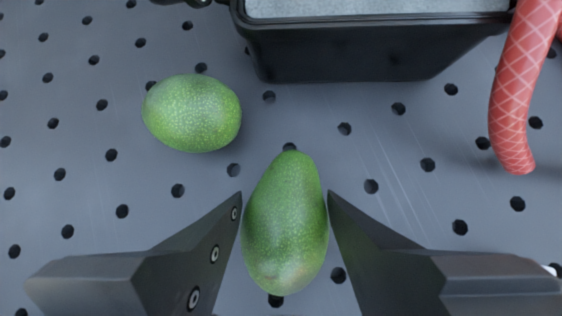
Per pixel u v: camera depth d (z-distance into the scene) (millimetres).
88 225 165
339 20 109
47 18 210
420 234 150
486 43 177
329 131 169
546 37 92
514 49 99
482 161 158
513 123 114
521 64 99
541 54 95
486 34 113
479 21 105
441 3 112
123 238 161
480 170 157
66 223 166
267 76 165
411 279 54
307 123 172
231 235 105
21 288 158
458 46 127
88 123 183
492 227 149
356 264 86
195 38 194
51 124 188
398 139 165
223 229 95
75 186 172
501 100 111
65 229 168
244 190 164
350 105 173
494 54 175
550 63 171
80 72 194
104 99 188
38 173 176
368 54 136
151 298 51
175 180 168
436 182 157
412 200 155
